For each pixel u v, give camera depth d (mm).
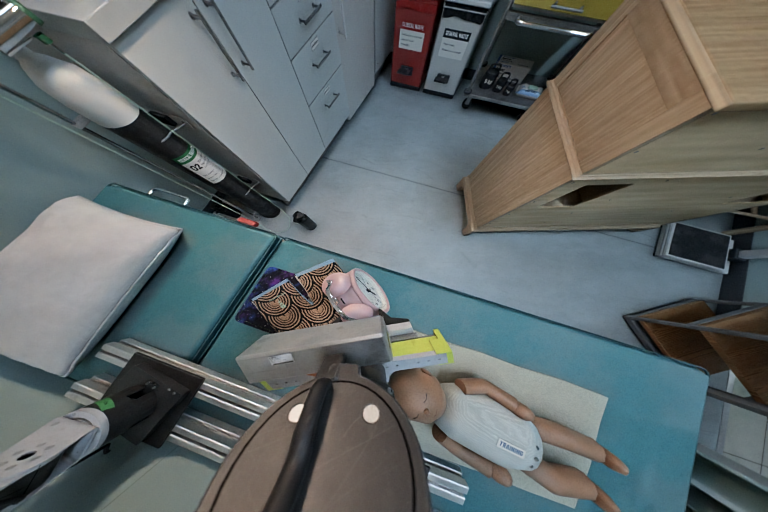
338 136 1333
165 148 582
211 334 421
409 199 1223
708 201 706
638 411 366
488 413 295
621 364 383
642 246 1131
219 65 533
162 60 438
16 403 354
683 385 373
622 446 355
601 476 346
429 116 1353
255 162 790
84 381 366
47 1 345
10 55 328
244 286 443
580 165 503
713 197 669
